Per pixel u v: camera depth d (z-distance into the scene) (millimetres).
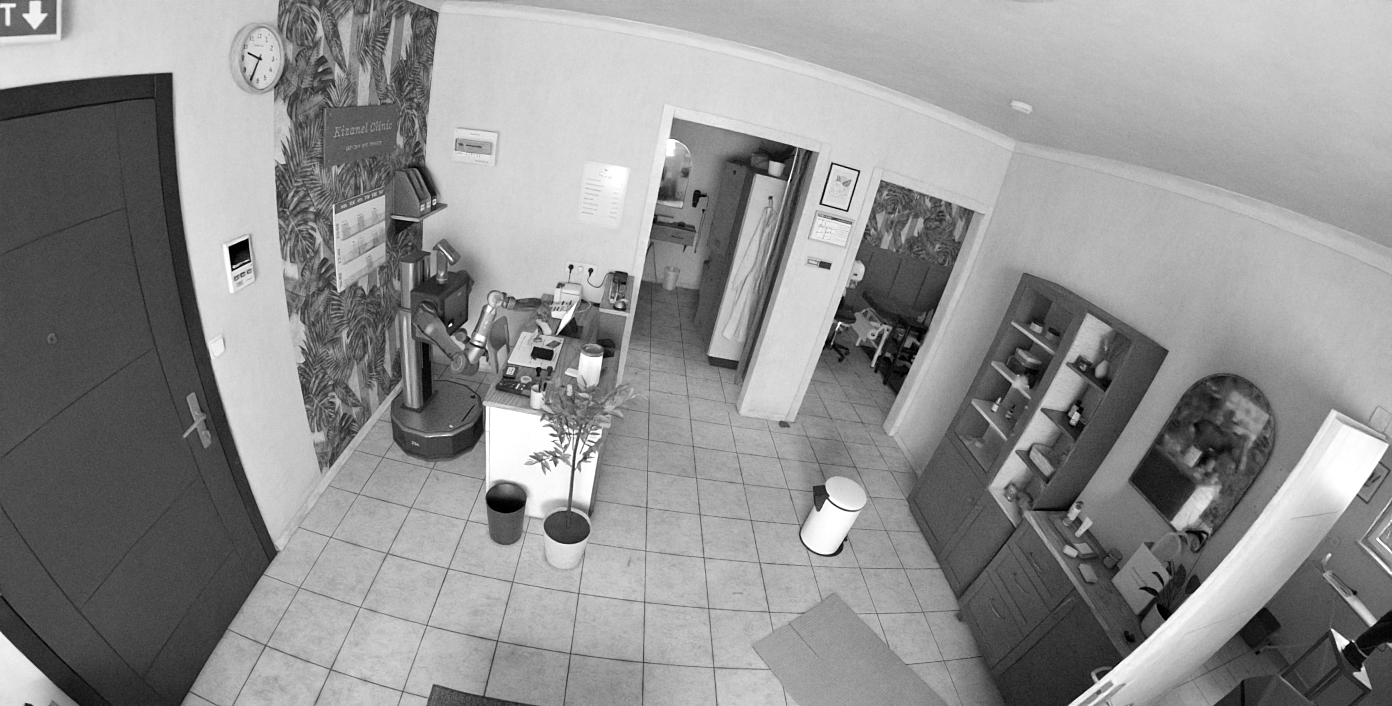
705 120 2903
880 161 2995
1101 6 668
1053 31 912
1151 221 1765
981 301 3158
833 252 3294
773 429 3795
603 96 2849
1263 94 540
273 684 1360
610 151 3007
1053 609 1646
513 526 2287
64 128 653
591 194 3131
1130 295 1889
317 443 2252
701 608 2225
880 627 2227
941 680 1933
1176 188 1594
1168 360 1620
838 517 2520
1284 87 462
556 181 3094
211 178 1257
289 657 1484
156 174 1004
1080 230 2270
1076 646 1457
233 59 1172
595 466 2373
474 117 2893
